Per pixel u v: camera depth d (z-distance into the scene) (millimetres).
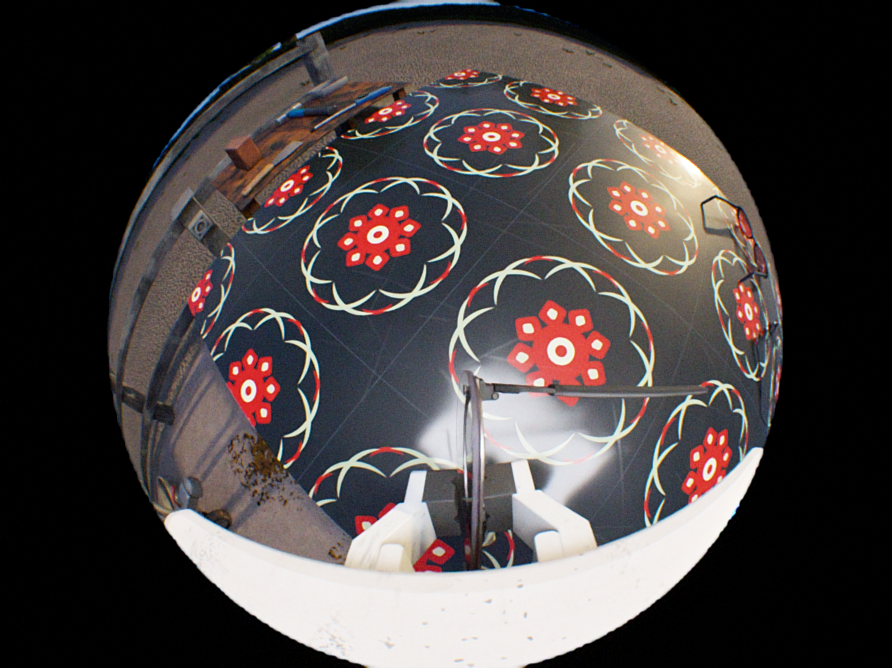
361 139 418
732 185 1280
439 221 328
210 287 358
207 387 1206
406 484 241
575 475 224
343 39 5620
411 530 73
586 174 332
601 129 371
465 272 301
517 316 279
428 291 299
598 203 314
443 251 313
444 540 220
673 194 310
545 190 328
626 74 2206
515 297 286
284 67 5157
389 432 258
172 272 1641
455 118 407
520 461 90
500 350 270
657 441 219
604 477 219
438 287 299
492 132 381
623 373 247
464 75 486
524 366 263
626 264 282
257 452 1062
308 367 289
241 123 2704
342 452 257
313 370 288
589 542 52
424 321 289
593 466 224
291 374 290
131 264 2320
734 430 196
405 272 311
